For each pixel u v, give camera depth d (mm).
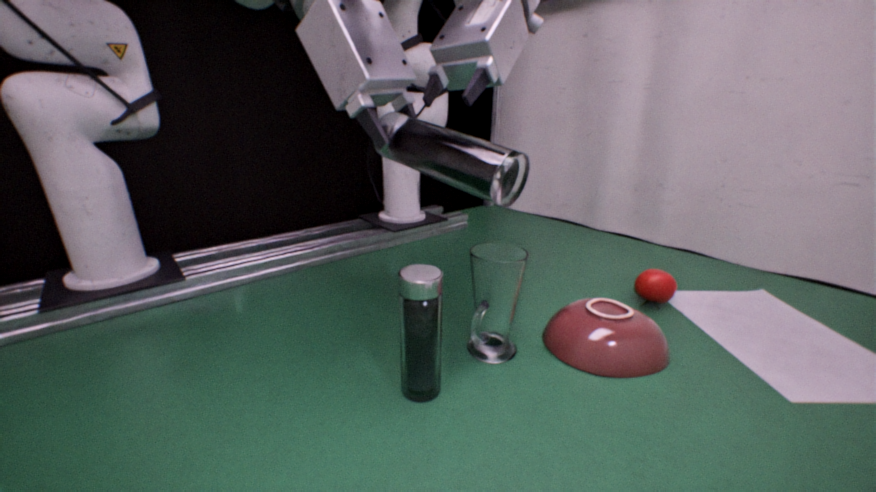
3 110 1776
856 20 668
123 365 492
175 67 2144
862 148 700
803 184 763
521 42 434
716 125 850
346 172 3022
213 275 681
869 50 666
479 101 3759
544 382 474
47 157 530
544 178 1210
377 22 376
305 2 360
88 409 420
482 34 385
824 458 375
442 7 3181
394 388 460
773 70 752
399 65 382
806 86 727
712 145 864
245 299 667
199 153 2334
